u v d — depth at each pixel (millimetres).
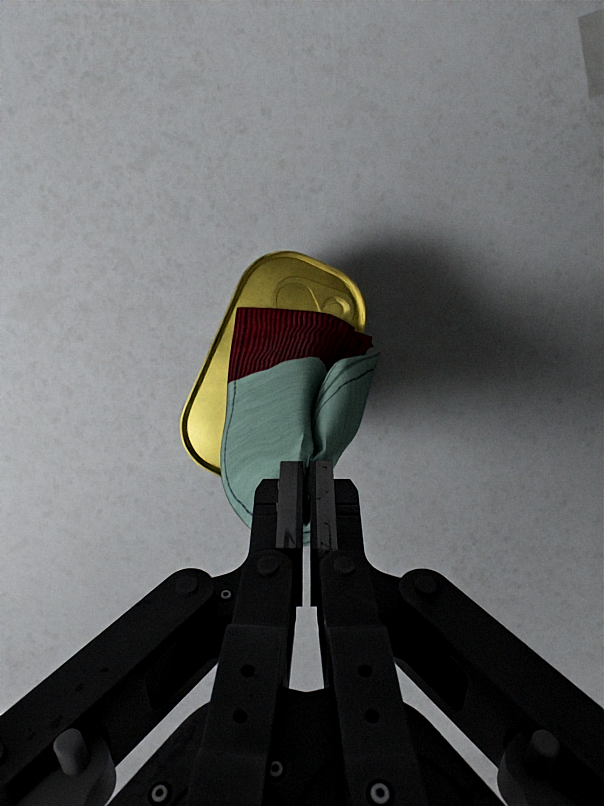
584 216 341
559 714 117
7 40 327
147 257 342
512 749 119
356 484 360
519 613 371
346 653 122
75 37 327
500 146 335
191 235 341
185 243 341
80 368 350
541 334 349
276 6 325
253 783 100
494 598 370
